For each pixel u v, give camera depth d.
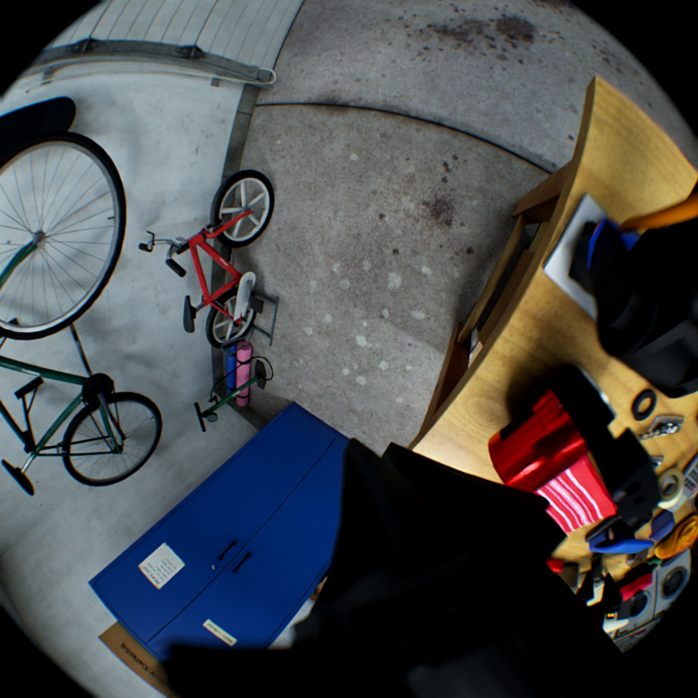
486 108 0.566
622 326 0.066
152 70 0.373
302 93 0.850
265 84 0.832
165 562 0.751
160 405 1.624
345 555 0.069
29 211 0.356
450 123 0.674
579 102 0.310
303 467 1.428
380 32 0.517
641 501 0.052
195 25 0.311
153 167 0.785
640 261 0.054
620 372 0.148
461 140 0.692
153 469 1.448
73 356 0.849
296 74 0.797
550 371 0.195
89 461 1.100
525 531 0.058
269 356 1.753
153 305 1.230
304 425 1.673
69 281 0.695
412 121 0.738
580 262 0.127
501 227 0.779
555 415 0.153
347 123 0.857
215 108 0.814
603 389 0.164
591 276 0.096
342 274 1.219
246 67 0.696
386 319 1.205
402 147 0.816
